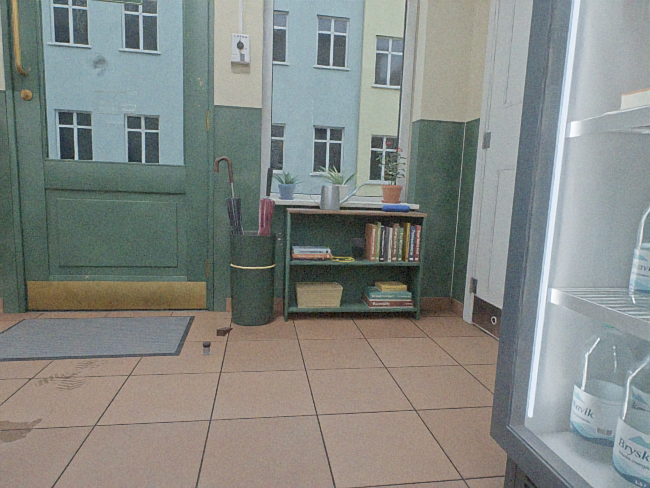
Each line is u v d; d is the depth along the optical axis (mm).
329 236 2369
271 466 1066
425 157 2409
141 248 2250
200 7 2125
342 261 2218
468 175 2371
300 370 1632
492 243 2098
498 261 2042
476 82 2301
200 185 2248
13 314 2160
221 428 1223
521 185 832
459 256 2461
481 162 2208
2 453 1075
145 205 2222
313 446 1156
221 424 1244
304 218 2332
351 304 2344
